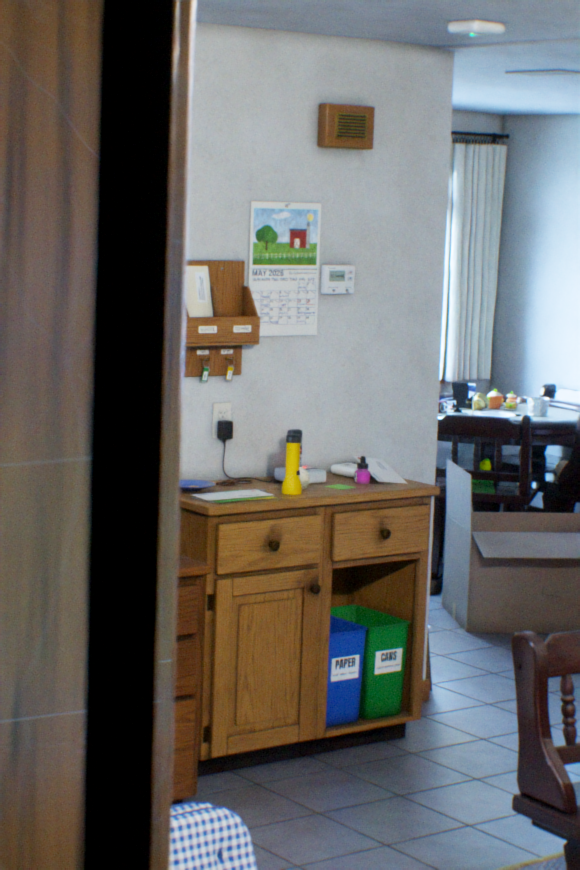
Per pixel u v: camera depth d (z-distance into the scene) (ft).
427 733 20.451
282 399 19.978
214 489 18.941
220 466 19.606
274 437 19.980
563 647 13.698
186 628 17.101
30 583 1.062
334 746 19.682
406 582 20.035
